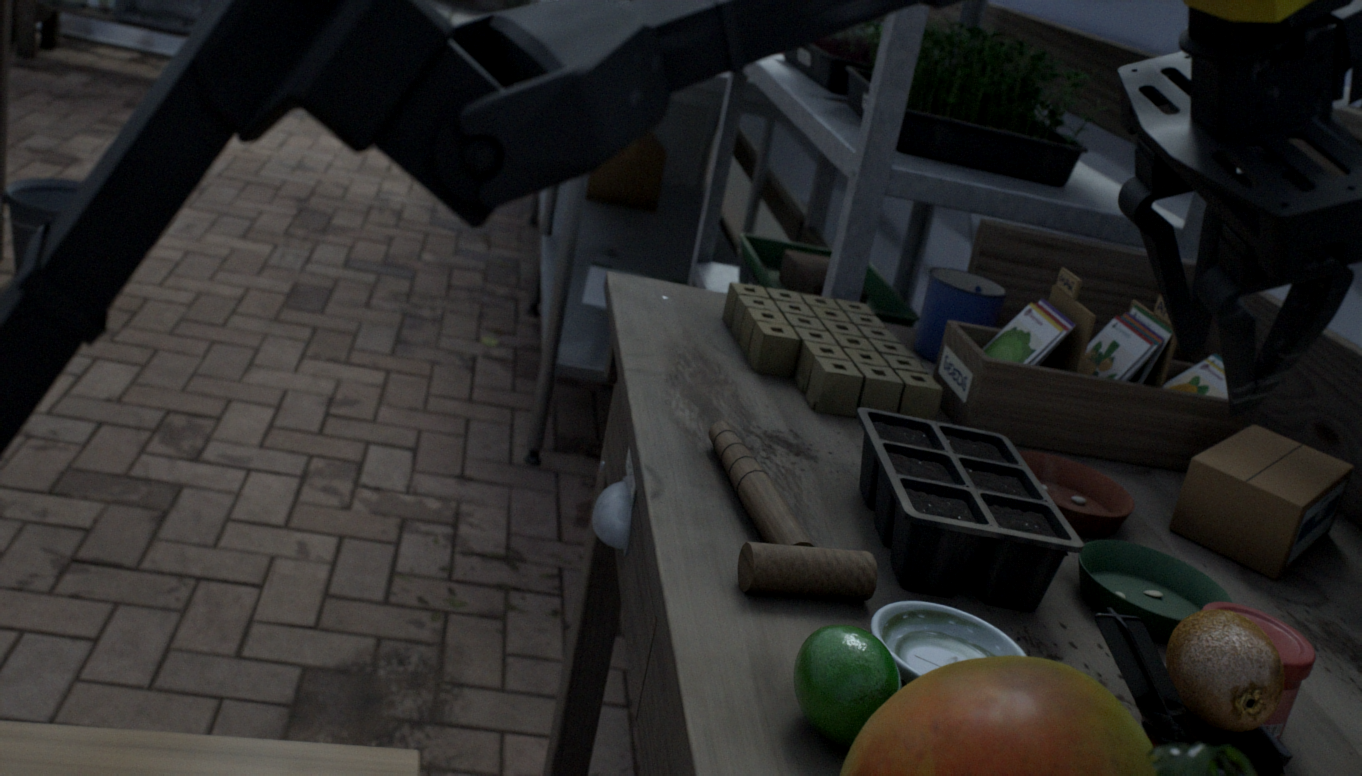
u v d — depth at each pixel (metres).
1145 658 0.667
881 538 0.922
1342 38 0.492
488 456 3.028
